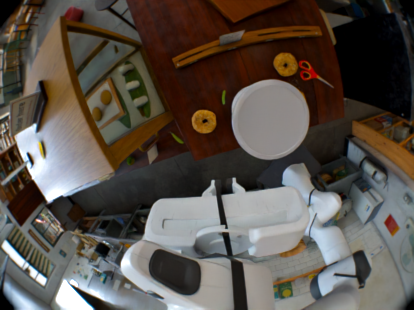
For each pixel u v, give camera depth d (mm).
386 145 736
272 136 331
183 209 166
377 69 220
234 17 296
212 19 331
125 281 1512
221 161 1826
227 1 262
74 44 983
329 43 298
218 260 91
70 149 229
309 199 530
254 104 298
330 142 1538
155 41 378
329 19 346
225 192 2083
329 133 1479
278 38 327
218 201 163
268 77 424
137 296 1252
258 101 293
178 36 370
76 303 462
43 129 207
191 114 517
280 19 297
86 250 2328
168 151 762
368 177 1048
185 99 490
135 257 55
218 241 123
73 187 301
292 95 275
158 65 427
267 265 1311
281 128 319
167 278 54
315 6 217
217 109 501
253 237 114
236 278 63
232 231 116
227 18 314
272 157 358
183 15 323
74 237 2139
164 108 607
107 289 1329
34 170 324
